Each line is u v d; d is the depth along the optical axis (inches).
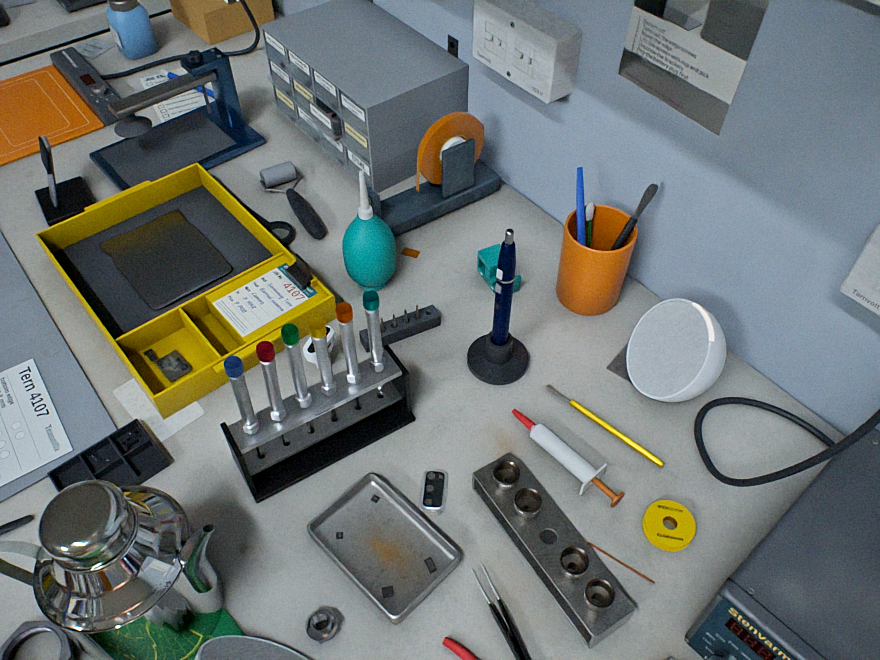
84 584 18.67
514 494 24.43
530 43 28.64
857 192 22.38
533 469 26.19
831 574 19.50
